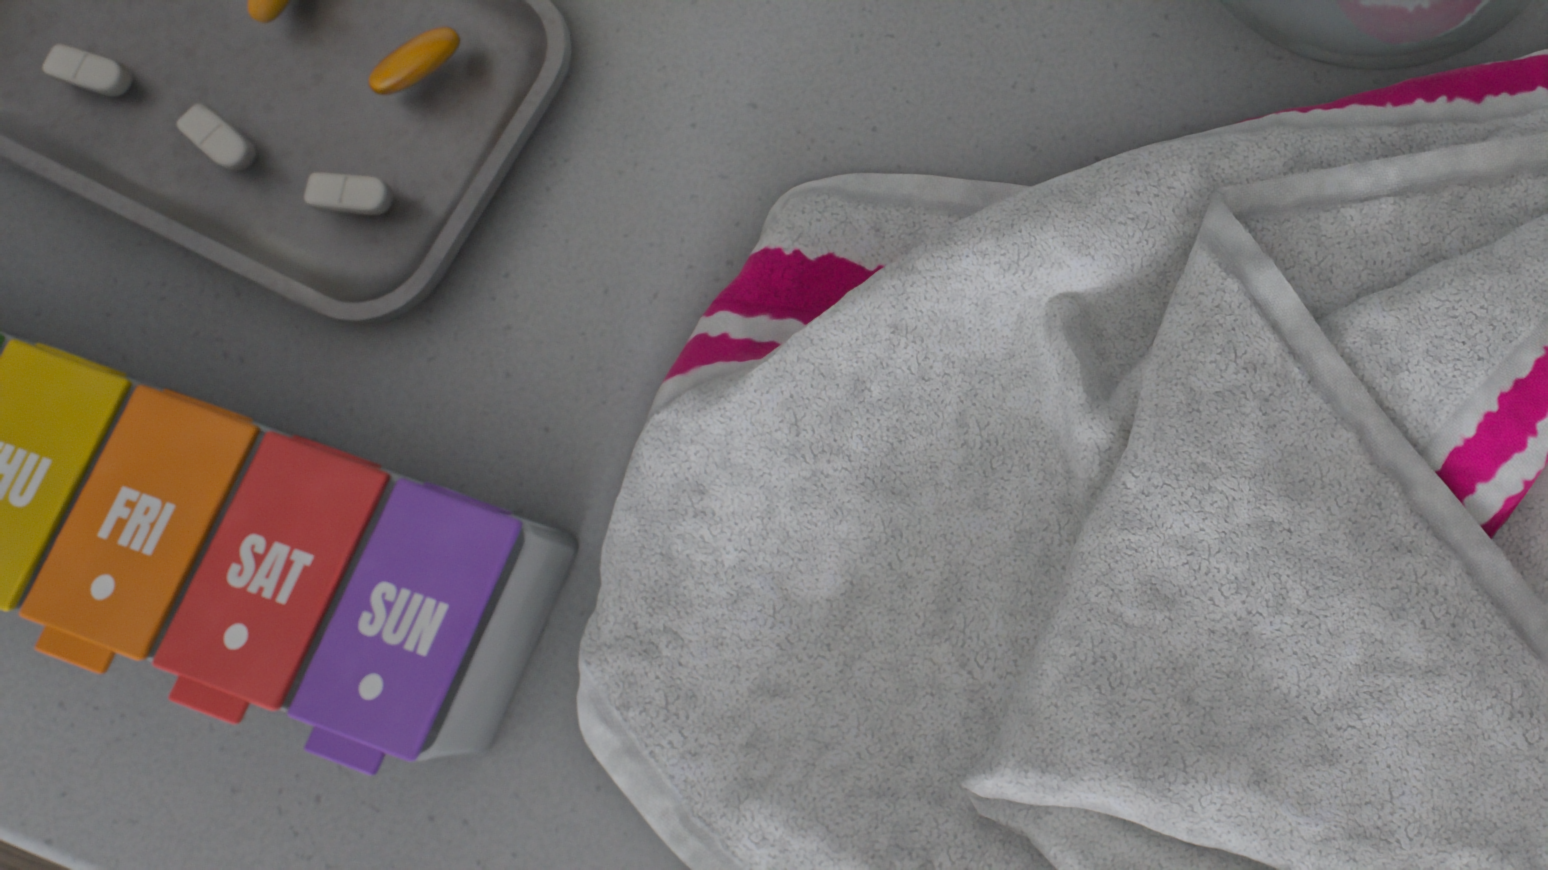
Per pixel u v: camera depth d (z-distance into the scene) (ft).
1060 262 1.237
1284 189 1.267
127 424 1.176
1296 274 1.255
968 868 1.155
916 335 1.233
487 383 1.290
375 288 1.296
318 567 1.151
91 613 1.142
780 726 1.207
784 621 1.234
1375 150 1.298
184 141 1.335
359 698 1.129
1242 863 1.152
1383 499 1.186
